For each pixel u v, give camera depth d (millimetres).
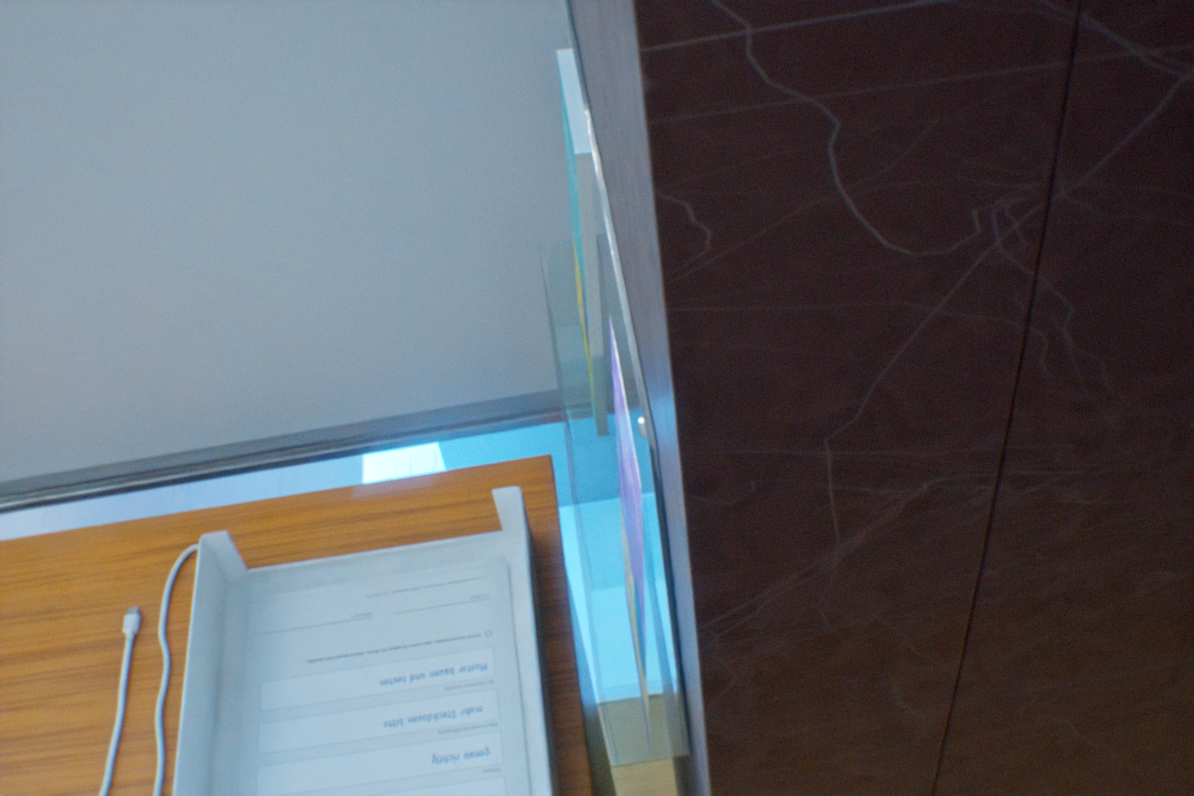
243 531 1067
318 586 1013
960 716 455
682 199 272
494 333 1099
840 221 281
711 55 247
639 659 632
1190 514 377
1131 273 301
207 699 929
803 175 270
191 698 896
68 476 1184
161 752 927
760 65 250
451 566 1009
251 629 991
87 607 1034
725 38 244
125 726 951
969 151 269
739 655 407
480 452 1790
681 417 322
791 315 300
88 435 1138
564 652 947
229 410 1134
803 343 307
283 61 887
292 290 1041
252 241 1000
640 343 471
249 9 855
